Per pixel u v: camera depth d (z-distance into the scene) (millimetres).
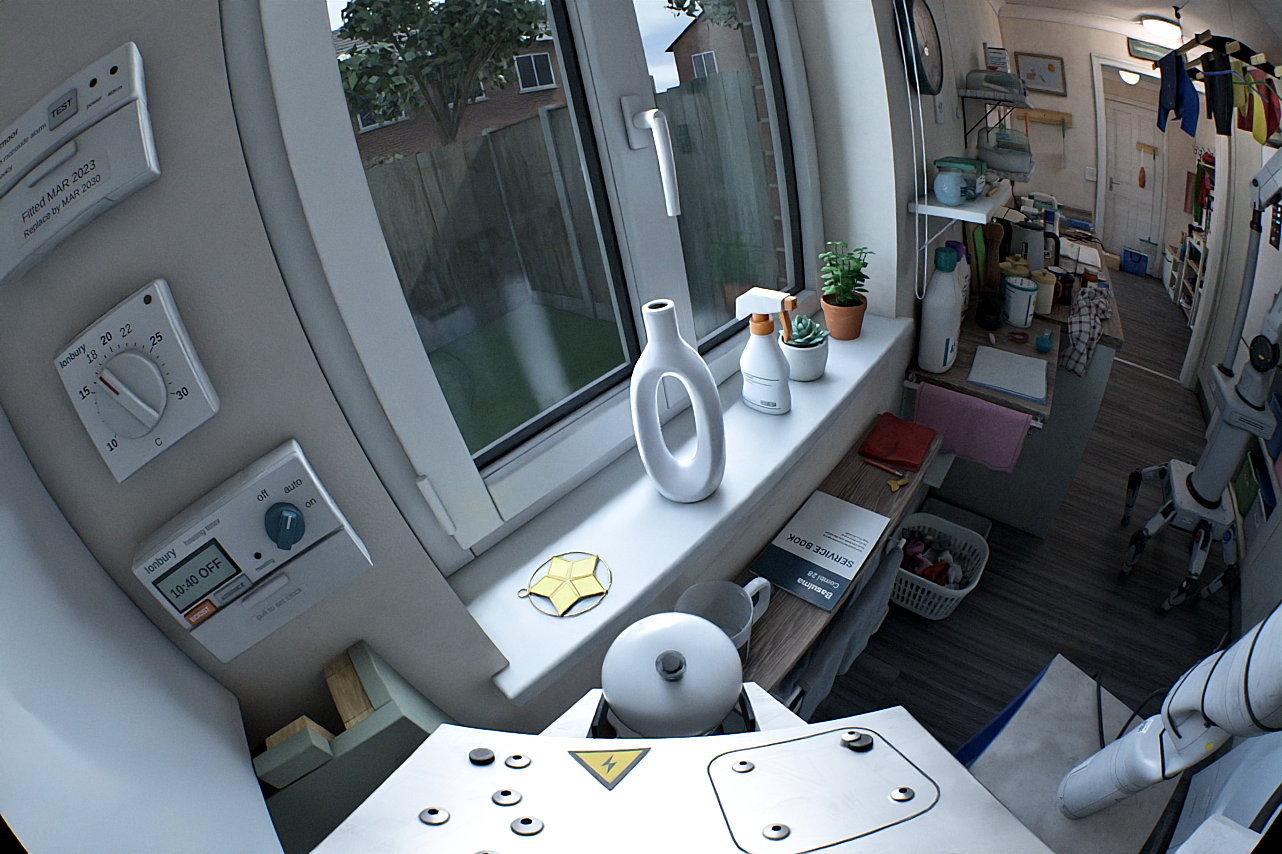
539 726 501
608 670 160
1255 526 661
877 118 709
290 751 198
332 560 258
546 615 484
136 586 175
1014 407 864
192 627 192
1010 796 344
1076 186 1935
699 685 149
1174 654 742
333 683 279
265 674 255
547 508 633
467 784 74
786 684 875
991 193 856
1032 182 2174
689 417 752
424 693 370
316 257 354
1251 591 537
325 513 249
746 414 730
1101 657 929
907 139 771
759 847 54
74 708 63
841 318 837
